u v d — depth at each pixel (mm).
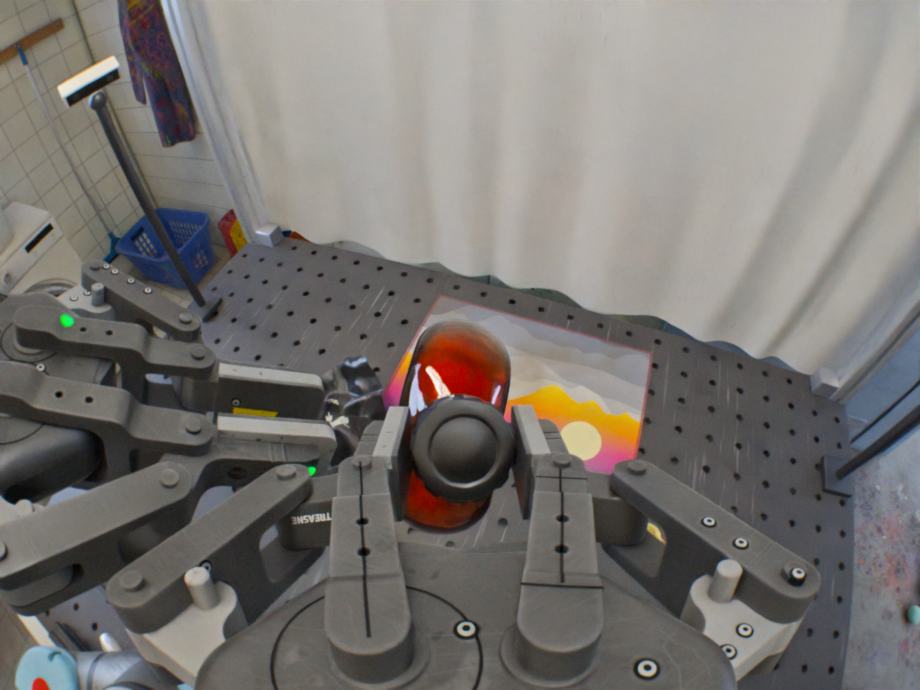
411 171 674
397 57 528
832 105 353
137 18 1123
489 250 759
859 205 413
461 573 74
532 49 467
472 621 62
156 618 58
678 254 624
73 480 89
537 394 644
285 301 777
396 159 659
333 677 51
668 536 86
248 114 687
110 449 94
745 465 558
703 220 562
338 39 535
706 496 535
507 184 641
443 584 71
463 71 516
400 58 529
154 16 1181
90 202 1781
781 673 370
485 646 57
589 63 463
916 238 395
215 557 73
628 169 532
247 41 569
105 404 92
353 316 750
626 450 583
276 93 626
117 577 60
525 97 520
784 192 458
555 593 58
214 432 116
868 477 1352
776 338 628
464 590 70
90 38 1397
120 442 94
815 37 313
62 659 211
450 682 51
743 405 619
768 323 618
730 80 405
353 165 713
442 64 525
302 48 564
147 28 1181
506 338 709
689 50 393
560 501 85
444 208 717
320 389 148
